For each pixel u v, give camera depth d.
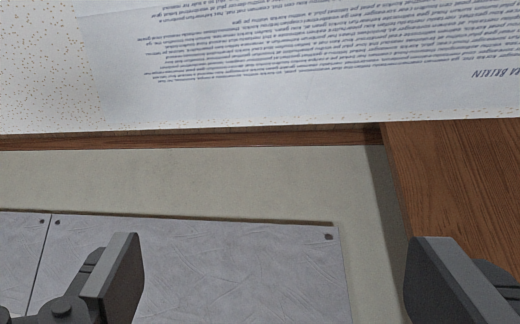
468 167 1.091
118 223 1.459
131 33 0.270
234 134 1.560
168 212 1.472
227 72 0.280
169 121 0.333
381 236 1.217
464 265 0.084
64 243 1.480
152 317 1.242
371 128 1.409
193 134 1.618
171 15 0.253
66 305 0.095
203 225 1.359
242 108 0.304
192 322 1.200
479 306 0.074
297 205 1.345
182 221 1.390
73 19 0.271
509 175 1.052
